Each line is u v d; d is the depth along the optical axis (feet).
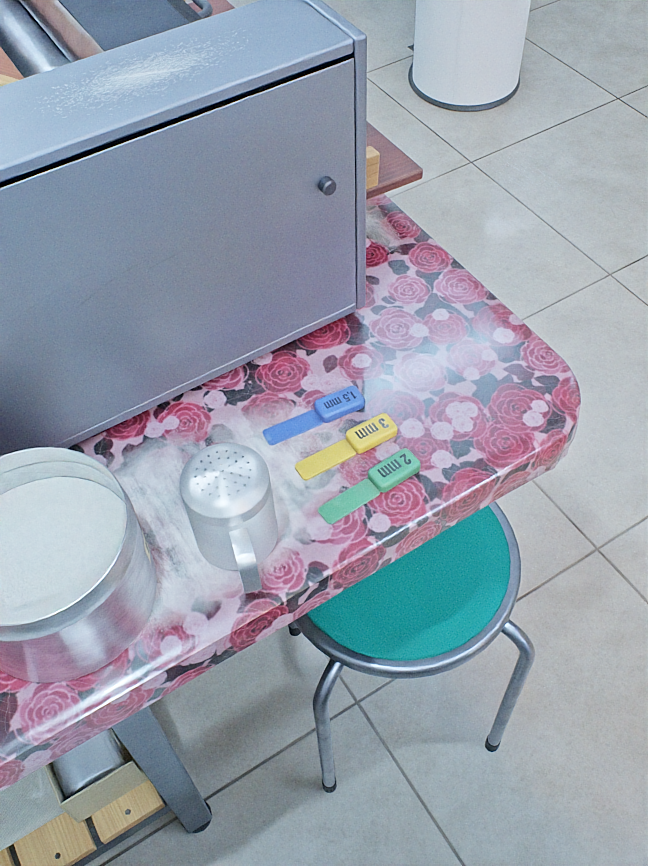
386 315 2.869
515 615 4.795
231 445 2.185
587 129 7.557
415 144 7.507
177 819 4.205
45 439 2.427
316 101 2.129
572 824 4.130
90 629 1.992
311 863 4.065
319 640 3.201
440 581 3.297
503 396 2.641
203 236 2.230
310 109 2.136
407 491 2.441
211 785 4.296
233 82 1.975
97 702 2.099
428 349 2.770
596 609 4.800
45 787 3.707
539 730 4.406
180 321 2.397
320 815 4.193
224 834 4.155
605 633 4.713
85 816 3.619
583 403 5.694
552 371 2.695
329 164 2.297
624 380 5.802
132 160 1.959
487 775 4.281
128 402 2.509
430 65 7.609
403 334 2.814
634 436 5.516
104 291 2.176
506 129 7.597
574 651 4.656
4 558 2.121
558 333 6.085
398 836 4.124
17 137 1.866
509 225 6.810
